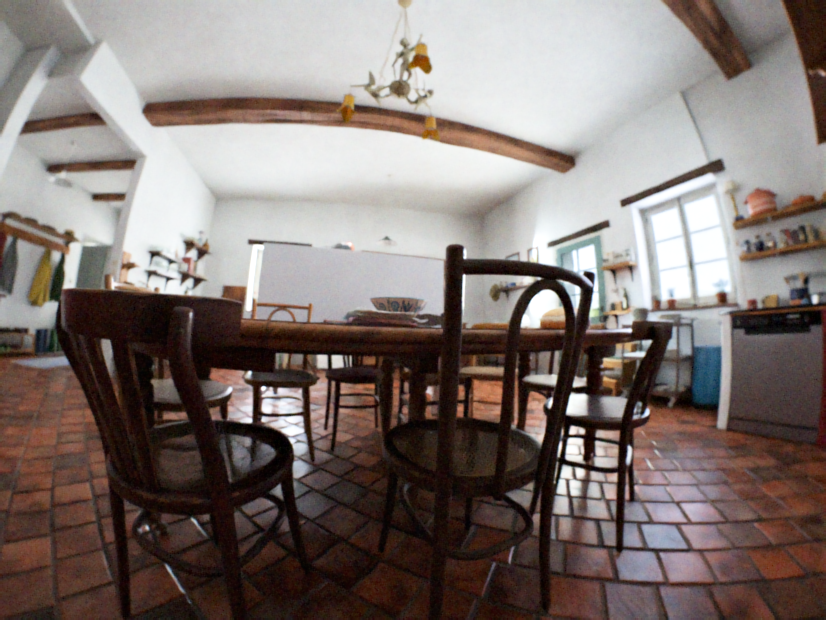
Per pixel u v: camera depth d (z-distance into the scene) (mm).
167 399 723
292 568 572
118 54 1366
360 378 1525
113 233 3826
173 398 746
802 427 663
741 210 1530
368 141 3420
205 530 642
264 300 1907
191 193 3631
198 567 302
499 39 1824
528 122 2922
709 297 1995
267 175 4063
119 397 664
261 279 1916
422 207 5680
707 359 1641
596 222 3268
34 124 1340
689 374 1962
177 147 2935
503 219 5461
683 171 2036
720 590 264
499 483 418
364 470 1252
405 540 750
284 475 468
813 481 378
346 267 2119
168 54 1585
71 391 1402
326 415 1765
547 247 4211
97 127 1809
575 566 543
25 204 1830
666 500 719
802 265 1034
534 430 1790
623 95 2195
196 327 299
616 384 2411
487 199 5295
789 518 322
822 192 815
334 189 4757
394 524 837
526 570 571
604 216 3134
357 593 513
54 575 232
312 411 2177
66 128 1556
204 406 298
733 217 1611
